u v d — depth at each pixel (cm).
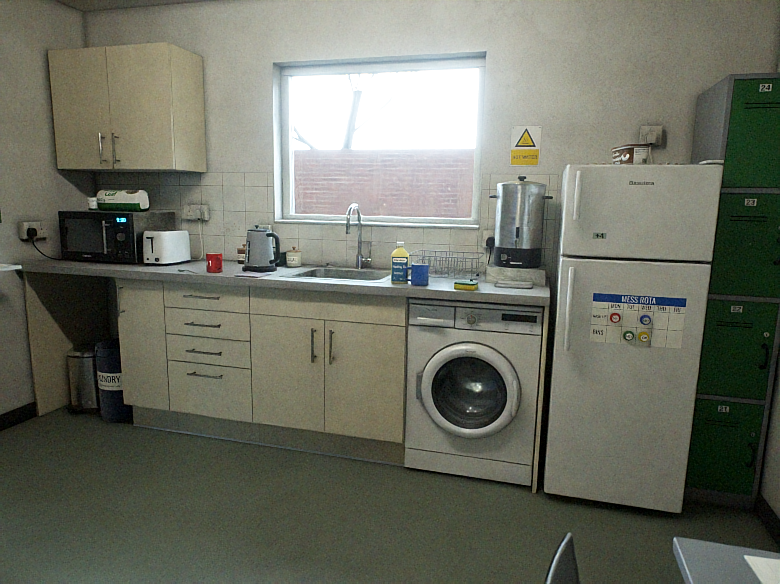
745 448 229.2
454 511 228.3
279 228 319.9
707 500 237.7
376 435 260.4
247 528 213.7
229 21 308.1
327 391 263.7
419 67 293.7
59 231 326.2
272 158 314.5
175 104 295.7
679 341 211.8
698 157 244.2
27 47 298.8
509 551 202.7
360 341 254.8
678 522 223.5
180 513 223.0
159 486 243.5
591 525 220.2
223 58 312.7
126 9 324.4
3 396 298.3
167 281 278.4
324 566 192.4
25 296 305.6
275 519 220.1
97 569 188.6
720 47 246.8
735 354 224.5
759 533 217.0
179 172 332.4
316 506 230.0
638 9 253.1
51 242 321.3
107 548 200.0
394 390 254.1
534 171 276.9
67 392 335.8
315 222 312.4
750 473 230.2
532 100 271.8
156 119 295.6
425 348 249.9
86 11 330.9
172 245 300.8
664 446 219.7
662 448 220.0
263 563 193.4
